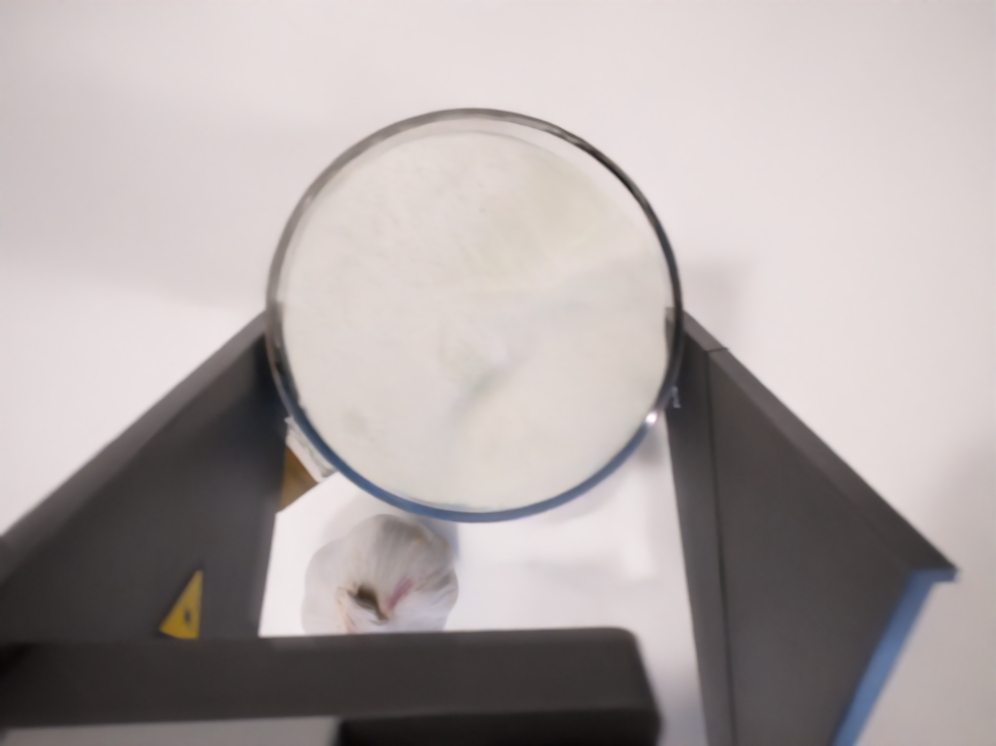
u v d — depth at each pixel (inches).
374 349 3.76
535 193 3.89
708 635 3.46
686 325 3.99
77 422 7.48
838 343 8.62
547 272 3.87
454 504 3.83
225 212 7.67
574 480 3.83
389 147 3.78
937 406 8.80
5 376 7.39
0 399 7.38
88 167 7.49
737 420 3.08
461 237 3.84
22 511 7.41
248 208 7.70
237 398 3.21
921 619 8.77
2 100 7.38
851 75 8.64
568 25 8.17
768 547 2.74
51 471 7.45
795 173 8.54
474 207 3.83
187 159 7.62
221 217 7.67
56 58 7.45
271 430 3.73
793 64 8.54
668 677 8.34
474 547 8.04
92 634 2.03
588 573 8.21
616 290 3.87
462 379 3.81
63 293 7.46
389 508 7.91
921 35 8.76
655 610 8.32
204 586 2.85
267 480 3.67
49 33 7.44
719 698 3.29
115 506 2.15
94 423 7.50
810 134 8.57
